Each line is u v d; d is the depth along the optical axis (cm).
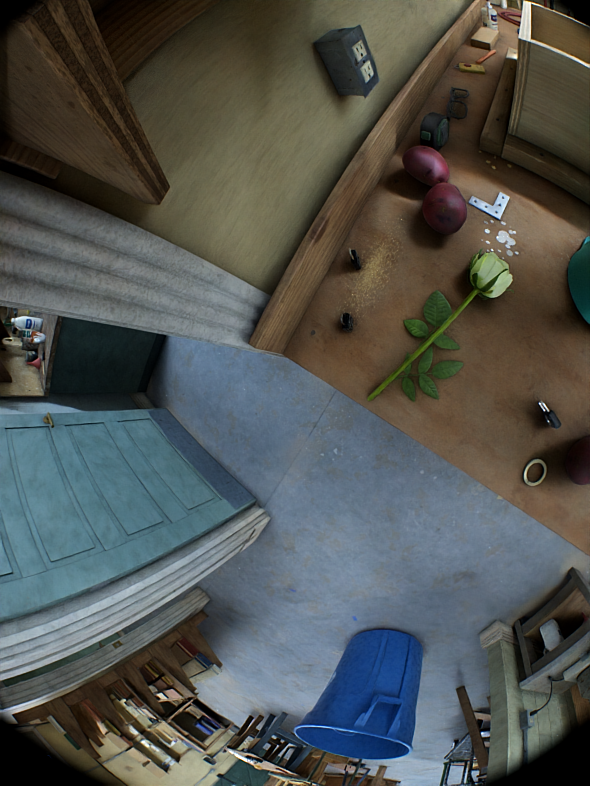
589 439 20.2
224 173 23.2
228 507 129.4
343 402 130.5
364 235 40.6
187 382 178.7
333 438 131.7
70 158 8.7
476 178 31.5
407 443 115.7
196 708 172.8
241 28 10.6
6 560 34.5
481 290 29.6
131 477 109.5
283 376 145.6
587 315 23.1
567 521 22.9
